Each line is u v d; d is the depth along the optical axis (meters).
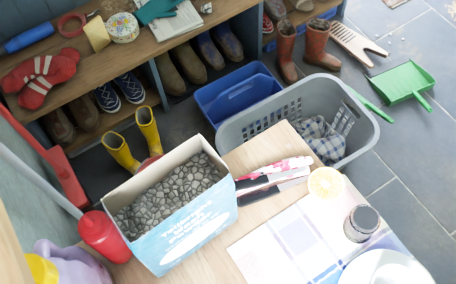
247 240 0.849
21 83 1.542
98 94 1.916
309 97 1.882
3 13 1.626
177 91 2.047
